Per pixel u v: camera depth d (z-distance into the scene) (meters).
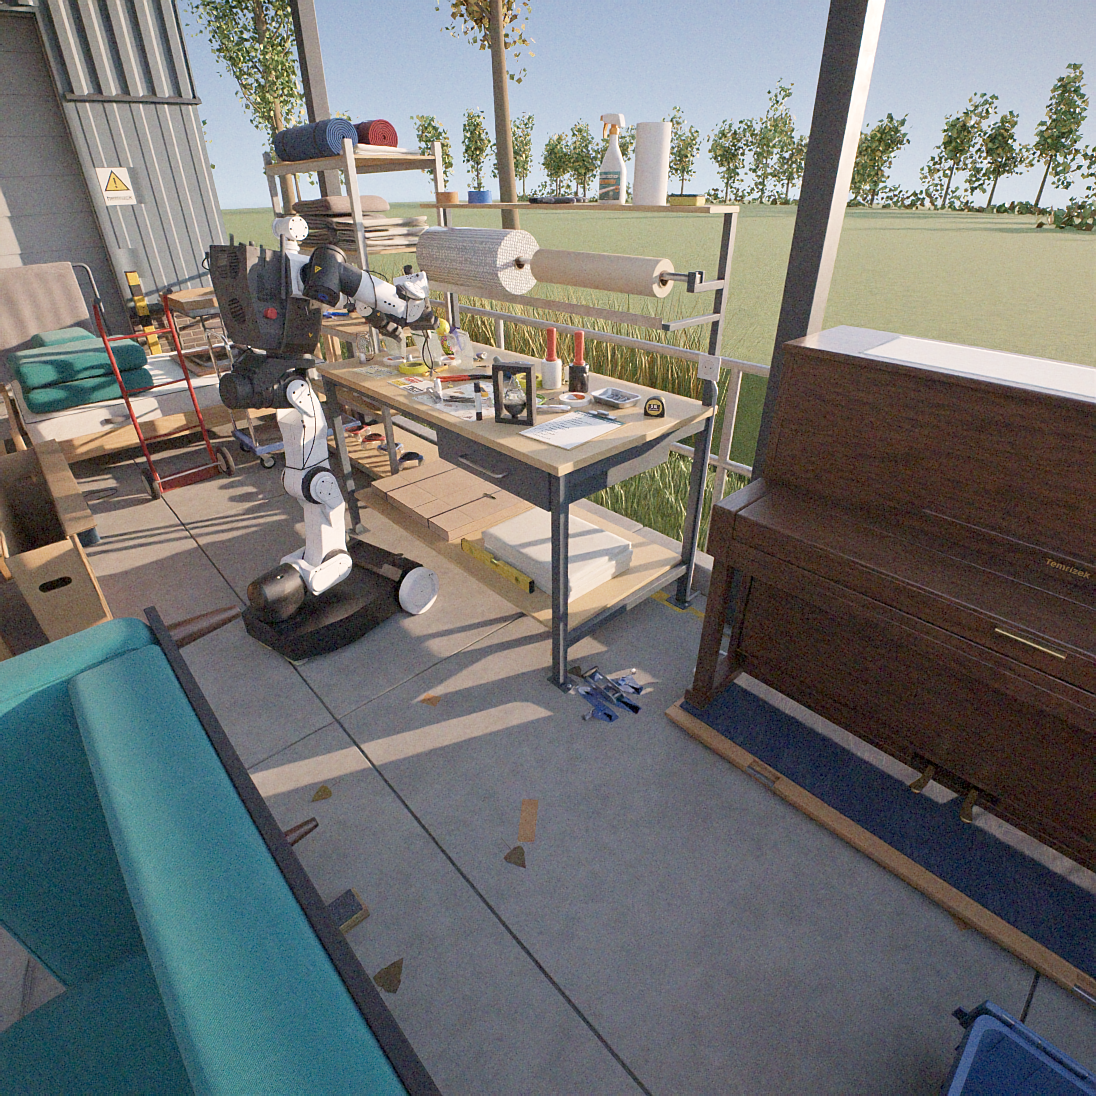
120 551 2.982
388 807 1.726
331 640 2.236
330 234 3.037
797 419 1.532
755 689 2.021
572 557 2.259
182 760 0.796
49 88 4.764
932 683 1.524
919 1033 1.223
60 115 4.888
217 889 0.644
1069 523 1.172
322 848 1.615
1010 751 1.432
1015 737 1.411
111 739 0.826
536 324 2.995
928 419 1.301
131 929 1.194
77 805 1.021
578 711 2.044
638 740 1.933
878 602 1.287
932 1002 1.273
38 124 4.815
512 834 1.651
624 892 1.508
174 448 4.202
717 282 1.864
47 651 0.973
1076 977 1.261
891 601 1.265
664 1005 1.287
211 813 0.726
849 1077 1.163
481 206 2.405
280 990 0.559
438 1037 1.238
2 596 2.646
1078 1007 1.246
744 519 1.473
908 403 1.320
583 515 2.786
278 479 3.715
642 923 1.441
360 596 2.346
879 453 1.408
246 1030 0.530
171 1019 0.543
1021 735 1.399
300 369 2.021
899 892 1.489
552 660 2.097
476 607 2.558
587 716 2.016
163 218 5.506
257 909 0.626
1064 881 1.421
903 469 1.380
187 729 0.843
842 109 1.474
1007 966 1.328
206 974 0.570
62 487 2.058
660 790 1.769
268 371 1.857
